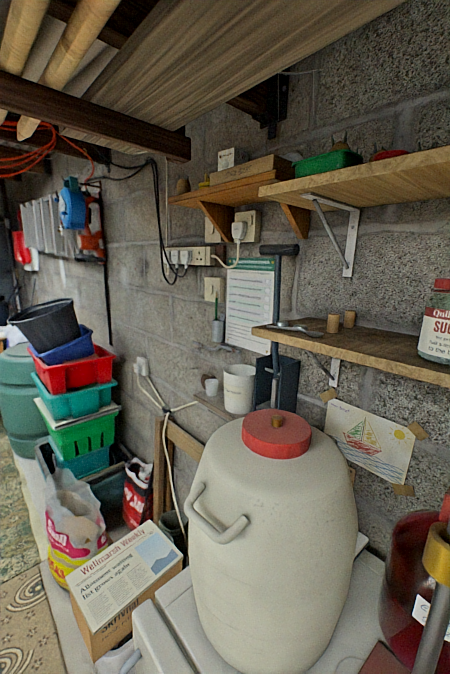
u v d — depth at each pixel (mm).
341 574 436
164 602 588
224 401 1016
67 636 1211
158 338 1462
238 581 419
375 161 420
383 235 638
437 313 417
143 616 564
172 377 1416
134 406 1825
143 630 543
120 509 1835
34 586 1385
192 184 1090
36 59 909
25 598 1335
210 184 776
